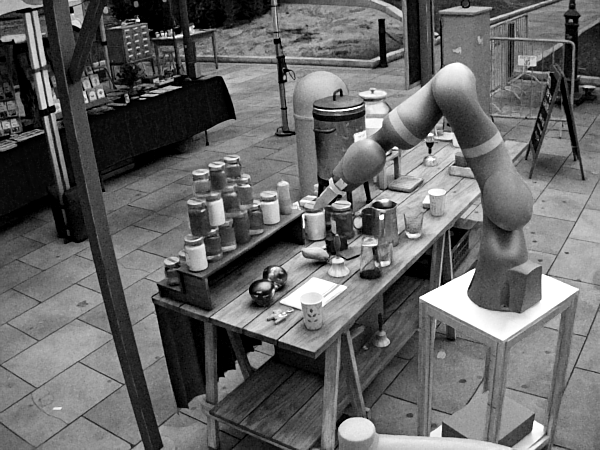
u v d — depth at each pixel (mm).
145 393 2432
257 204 2462
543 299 2161
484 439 2176
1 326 3828
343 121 2796
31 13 4338
